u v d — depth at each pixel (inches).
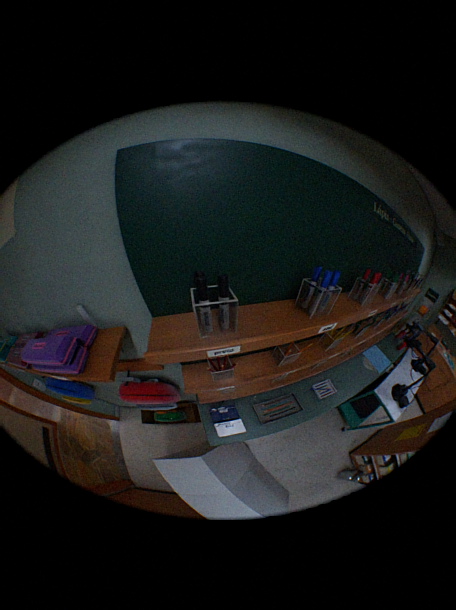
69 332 10.23
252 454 26.18
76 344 8.47
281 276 13.20
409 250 13.47
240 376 19.45
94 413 28.26
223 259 10.94
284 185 6.72
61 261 7.54
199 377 19.44
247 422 21.49
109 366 9.27
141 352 18.36
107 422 35.43
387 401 17.51
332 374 29.08
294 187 6.83
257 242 10.35
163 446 30.63
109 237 7.97
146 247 8.87
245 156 4.51
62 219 5.02
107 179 4.17
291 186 6.77
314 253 11.88
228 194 7.14
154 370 22.80
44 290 8.39
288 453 25.91
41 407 23.85
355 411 30.93
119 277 10.59
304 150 3.49
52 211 3.87
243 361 21.80
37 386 13.19
